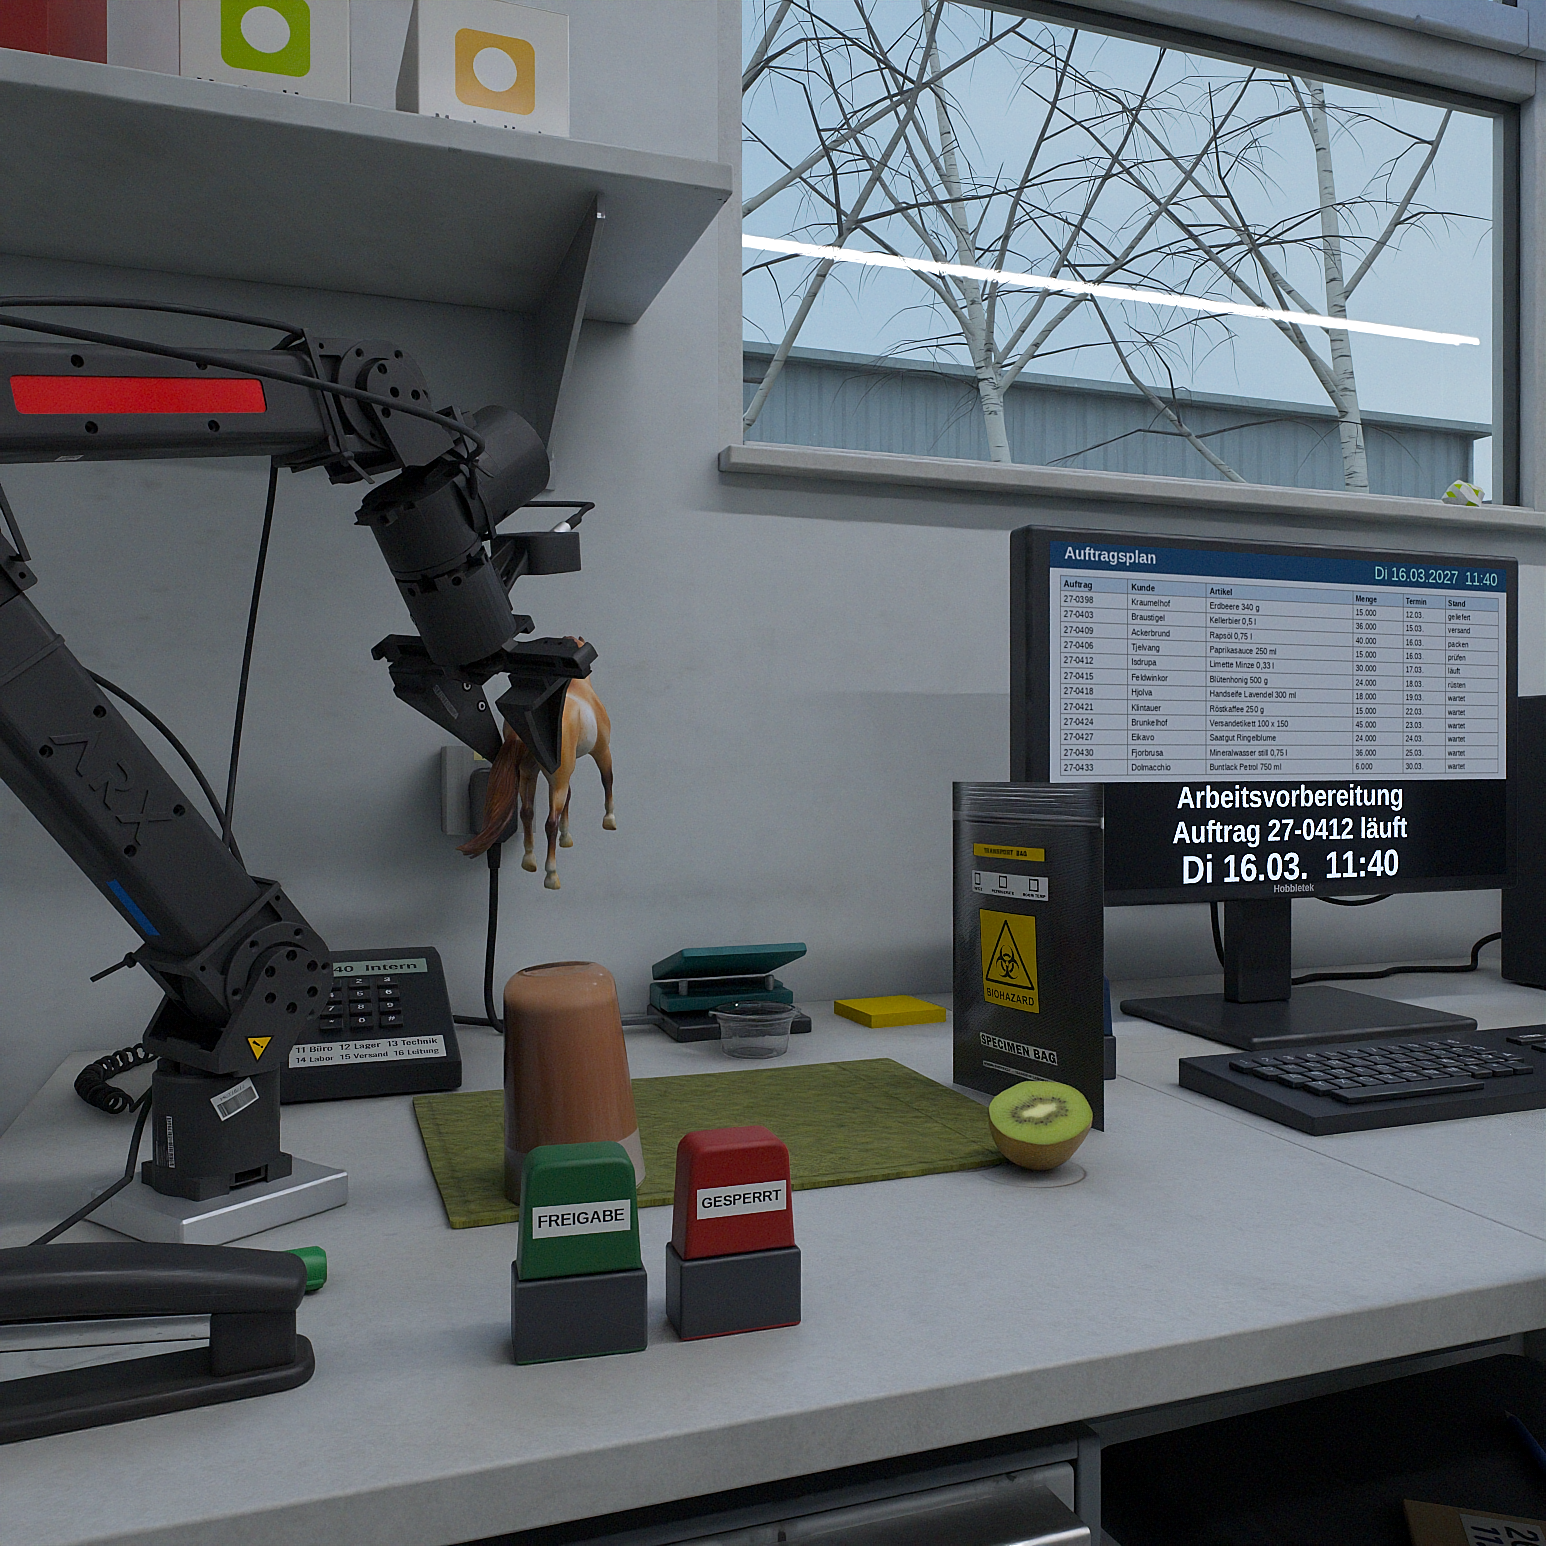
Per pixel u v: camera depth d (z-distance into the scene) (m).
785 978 1.273
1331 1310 0.558
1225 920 1.214
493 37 0.955
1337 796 1.187
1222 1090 0.897
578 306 0.999
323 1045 0.931
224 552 1.101
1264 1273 0.599
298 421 0.690
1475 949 1.466
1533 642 1.598
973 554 1.339
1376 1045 0.988
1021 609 1.089
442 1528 0.432
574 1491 0.446
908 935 1.317
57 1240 0.643
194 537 1.093
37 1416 0.455
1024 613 1.084
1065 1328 0.541
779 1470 0.471
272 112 0.830
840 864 1.292
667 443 1.230
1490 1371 1.082
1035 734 1.082
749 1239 0.538
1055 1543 0.517
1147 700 1.118
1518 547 1.589
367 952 1.092
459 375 1.165
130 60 1.075
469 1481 0.435
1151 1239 0.641
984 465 1.311
